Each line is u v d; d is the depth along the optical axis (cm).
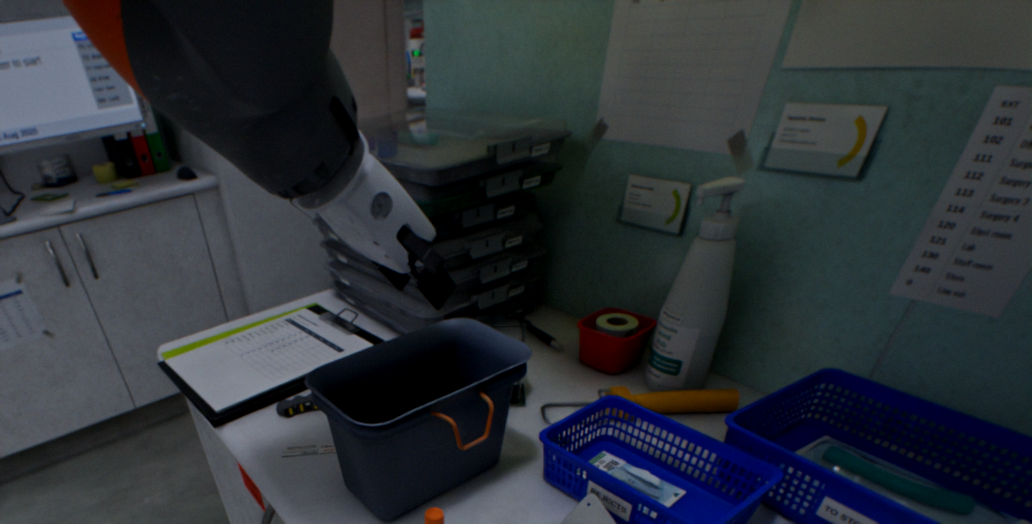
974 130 47.0
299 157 40.1
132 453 236.4
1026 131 44.6
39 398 215.7
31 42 166.4
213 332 100.7
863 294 57.8
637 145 70.8
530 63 78.7
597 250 82.2
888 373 58.7
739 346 70.5
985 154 47.0
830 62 52.6
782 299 64.2
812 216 58.6
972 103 46.5
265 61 31.4
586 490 56.7
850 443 61.1
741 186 57.6
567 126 77.9
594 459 63.0
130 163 218.0
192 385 82.0
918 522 44.4
